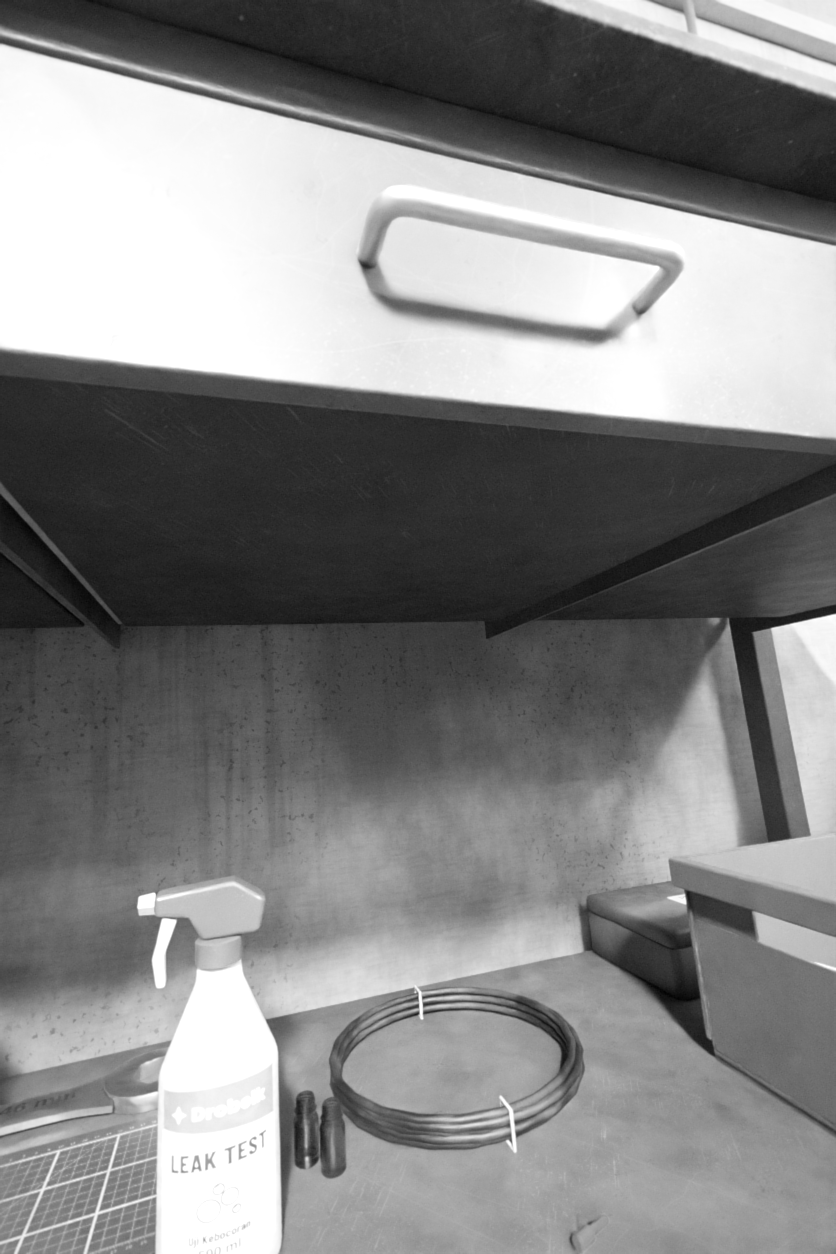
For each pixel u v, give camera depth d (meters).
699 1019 0.706
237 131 0.247
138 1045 0.771
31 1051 0.738
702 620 1.175
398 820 0.923
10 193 0.215
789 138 0.320
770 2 1.648
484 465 0.344
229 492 0.356
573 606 0.787
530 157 0.295
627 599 0.767
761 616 0.993
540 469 0.356
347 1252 0.426
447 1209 0.456
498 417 0.269
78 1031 0.755
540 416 0.271
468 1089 0.601
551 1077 0.611
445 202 0.229
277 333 0.235
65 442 0.287
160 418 0.272
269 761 0.884
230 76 0.253
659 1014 0.724
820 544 0.572
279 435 0.294
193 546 0.445
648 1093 0.576
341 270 0.249
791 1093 0.539
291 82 0.261
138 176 0.231
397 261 0.259
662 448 0.340
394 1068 0.648
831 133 0.320
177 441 0.293
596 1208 0.447
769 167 0.336
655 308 0.299
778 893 0.532
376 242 0.241
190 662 0.878
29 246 0.213
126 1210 0.477
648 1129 0.527
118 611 0.629
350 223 0.255
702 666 1.154
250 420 0.279
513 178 0.288
